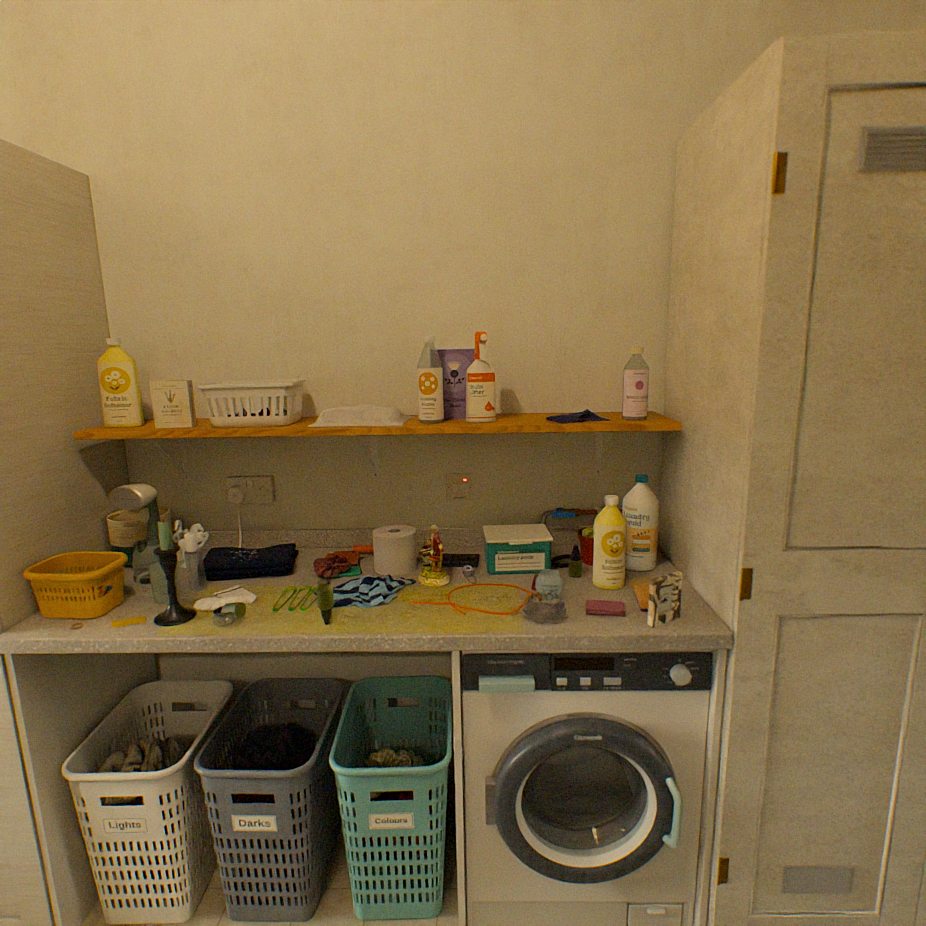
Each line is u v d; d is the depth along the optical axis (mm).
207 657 2067
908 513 1289
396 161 1736
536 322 1819
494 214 1760
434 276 1798
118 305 1833
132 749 1678
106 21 1677
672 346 1750
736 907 1492
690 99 1688
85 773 1516
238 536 1957
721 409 1403
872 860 1466
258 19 1668
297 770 1515
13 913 1573
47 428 1575
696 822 1509
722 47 1660
